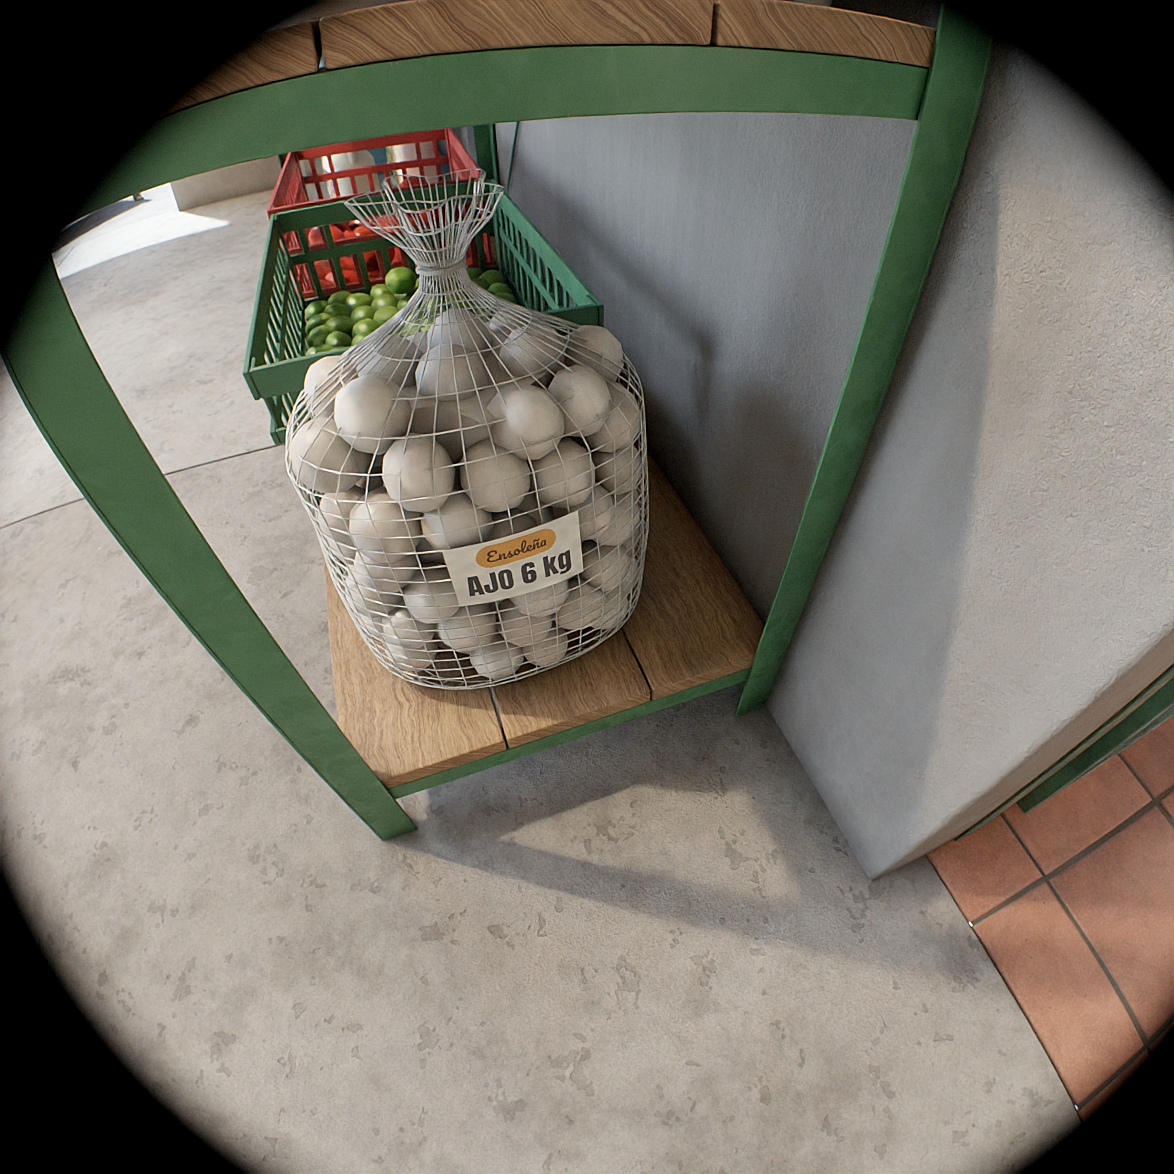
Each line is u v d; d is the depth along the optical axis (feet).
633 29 0.627
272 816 1.979
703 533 2.438
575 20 0.601
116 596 2.581
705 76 0.696
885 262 1.000
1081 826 2.016
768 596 2.057
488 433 1.275
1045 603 1.035
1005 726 1.202
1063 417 0.902
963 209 0.945
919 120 0.819
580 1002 1.668
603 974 1.719
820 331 1.416
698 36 0.655
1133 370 0.769
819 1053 1.586
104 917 1.705
